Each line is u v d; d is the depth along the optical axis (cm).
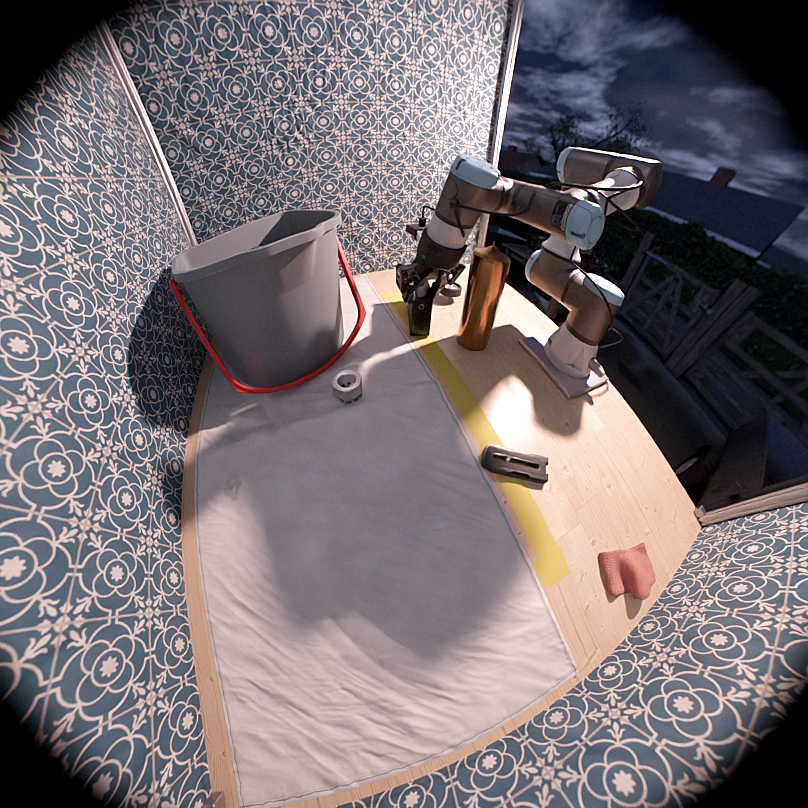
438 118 35.8
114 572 12.3
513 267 278.5
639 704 8.3
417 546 28.2
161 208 27.0
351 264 68.2
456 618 22.4
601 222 17.4
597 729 8.5
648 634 14.7
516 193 22.2
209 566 23.8
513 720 13.2
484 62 24.4
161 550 20.2
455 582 25.3
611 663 14.5
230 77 17.6
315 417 38.2
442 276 40.5
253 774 8.6
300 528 29.0
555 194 18.5
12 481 6.3
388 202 54.9
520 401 42.1
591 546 26.1
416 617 22.7
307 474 33.6
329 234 29.8
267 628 20.2
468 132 39.9
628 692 10.0
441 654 19.5
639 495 29.7
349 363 45.8
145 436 24.3
